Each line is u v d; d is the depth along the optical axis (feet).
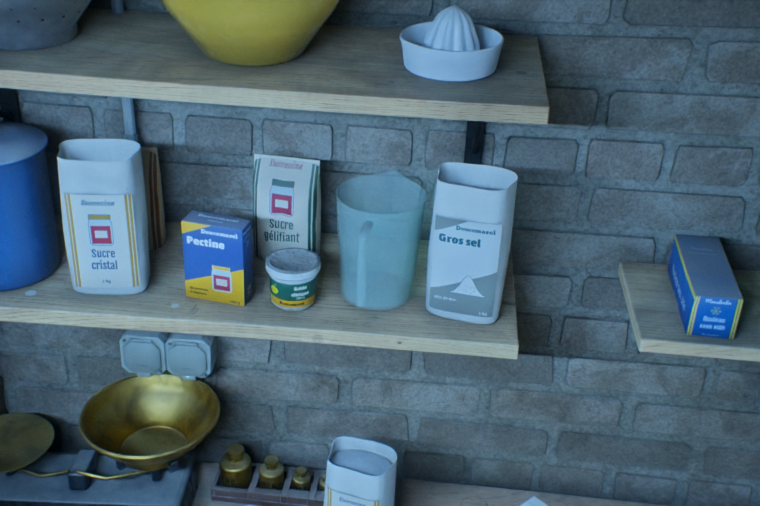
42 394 5.657
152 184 4.635
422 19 4.455
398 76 3.902
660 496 5.621
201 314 4.295
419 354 5.326
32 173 4.266
